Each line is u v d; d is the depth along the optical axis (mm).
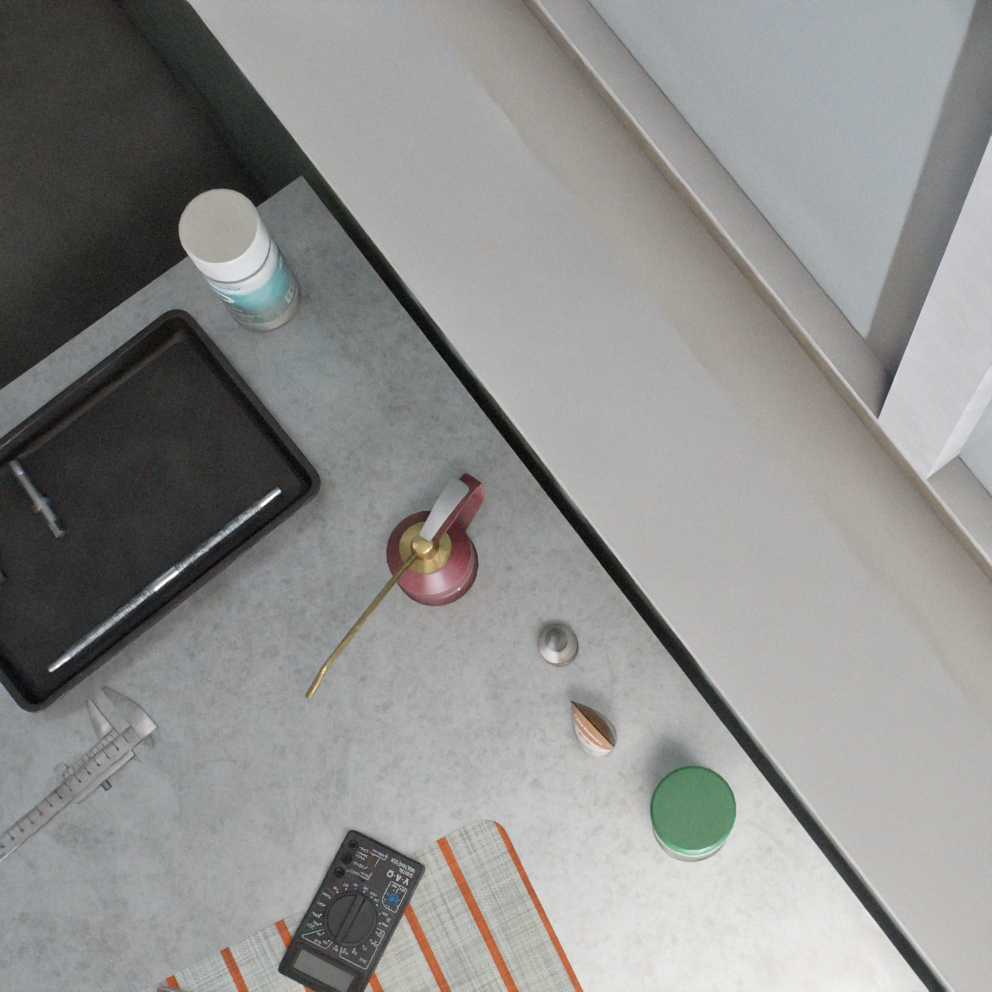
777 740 1515
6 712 1926
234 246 1804
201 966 1877
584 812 1903
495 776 1911
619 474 1556
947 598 1535
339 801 1907
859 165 1272
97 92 3004
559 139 1610
